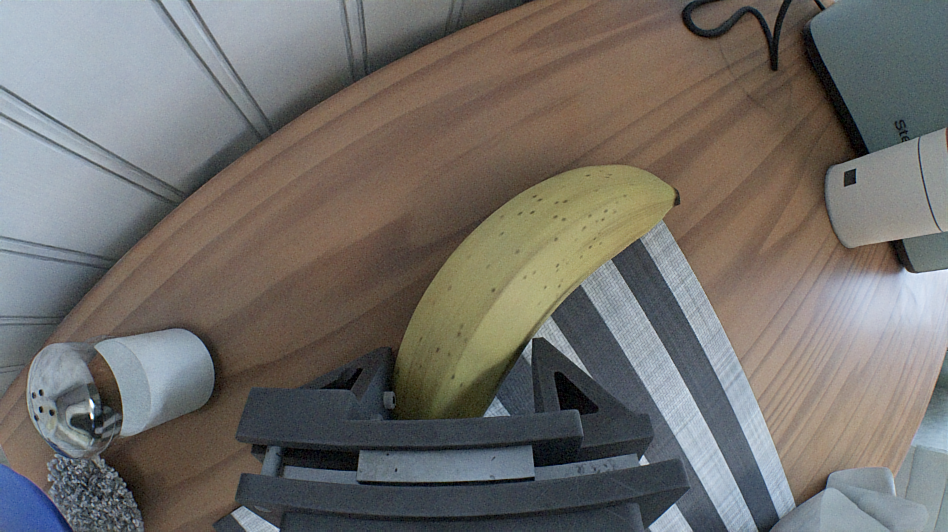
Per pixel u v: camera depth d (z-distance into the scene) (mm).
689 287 187
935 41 123
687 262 188
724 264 195
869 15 163
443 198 170
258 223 154
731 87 211
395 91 170
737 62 216
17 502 59
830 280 215
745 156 206
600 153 186
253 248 153
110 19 70
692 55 207
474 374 132
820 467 203
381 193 165
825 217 220
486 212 173
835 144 233
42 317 142
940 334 268
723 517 181
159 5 81
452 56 177
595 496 72
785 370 199
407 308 163
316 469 87
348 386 123
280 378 150
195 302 146
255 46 133
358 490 76
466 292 134
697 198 195
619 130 189
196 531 132
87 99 85
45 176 90
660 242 186
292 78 171
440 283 140
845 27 188
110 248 162
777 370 198
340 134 164
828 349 210
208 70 125
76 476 106
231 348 147
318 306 156
